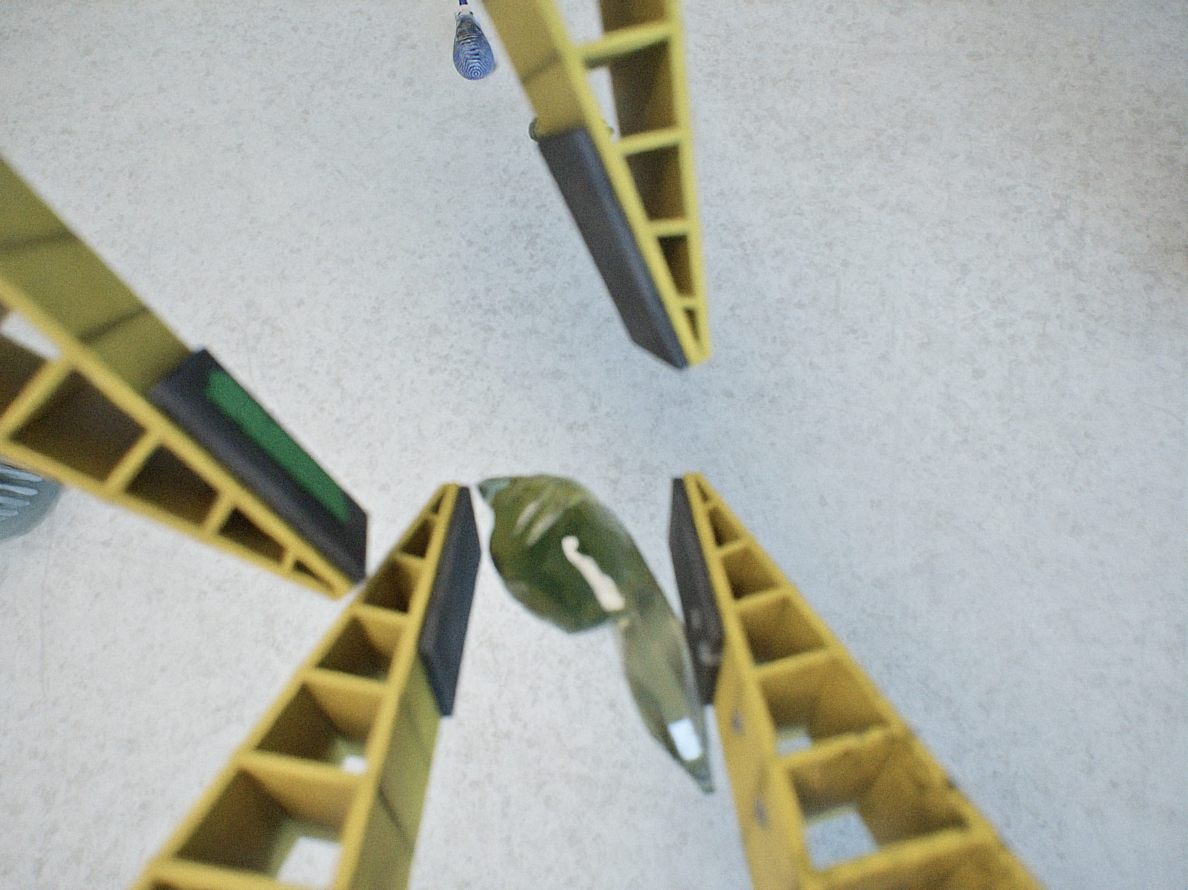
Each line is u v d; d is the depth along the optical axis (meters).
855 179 0.377
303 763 0.055
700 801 0.271
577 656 0.294
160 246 0.391
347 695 0.063
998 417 0.322
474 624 0.302
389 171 0.401
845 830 0.264
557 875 0.265
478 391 0.344
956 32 0.413
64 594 0.319
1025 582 0.294
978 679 0.281
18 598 0.319
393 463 0.332
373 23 0.448
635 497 0.318
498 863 0.267
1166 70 0.392
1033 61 0.401
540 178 0.392
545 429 0.334
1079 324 0.337
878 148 0.384
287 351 0.360
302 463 0.072
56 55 0.456
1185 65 0.392
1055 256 0.352
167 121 0.427
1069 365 0.329
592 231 0.071
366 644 0.074
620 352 0.347
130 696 0.300
